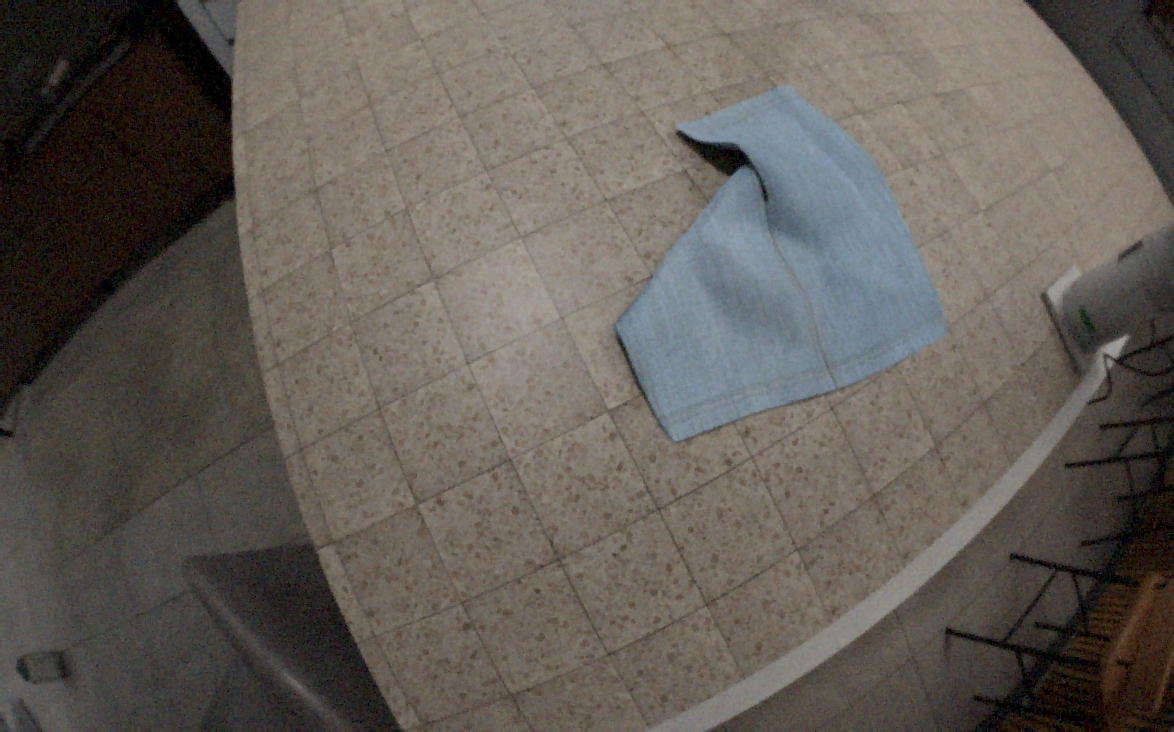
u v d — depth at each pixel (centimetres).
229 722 64.8
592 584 37.6
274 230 46.2
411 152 48.1
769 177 41.5
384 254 45.0
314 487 39.5
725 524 38.7
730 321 42.1
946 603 113.6
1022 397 40.9
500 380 41.8
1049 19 192.5
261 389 131.1
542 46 52.2
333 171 47.9
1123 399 127.7
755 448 40.2
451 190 46.7
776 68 51.5
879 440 40.2
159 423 128.2
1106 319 35.4
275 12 58.4
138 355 134.6
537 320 43.1
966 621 111.4
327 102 50.9
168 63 84.9
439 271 44.4
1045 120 52.9
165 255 145.7
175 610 112.6
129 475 123.2
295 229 46.1
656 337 40.3
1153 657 36.3
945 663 108.4
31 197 76.0
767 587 37.3
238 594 54.5
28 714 83.3
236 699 66.7
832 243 44.5
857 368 41.5
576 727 34.4
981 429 40.2
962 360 42.0
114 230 116.1
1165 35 93.0
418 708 34.6
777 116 48.9
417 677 35.4
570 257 44.6
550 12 54.1
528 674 35.6
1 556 108.2
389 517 38.9
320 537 38.3
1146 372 31.1
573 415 41.1
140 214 120.5
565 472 39.9
